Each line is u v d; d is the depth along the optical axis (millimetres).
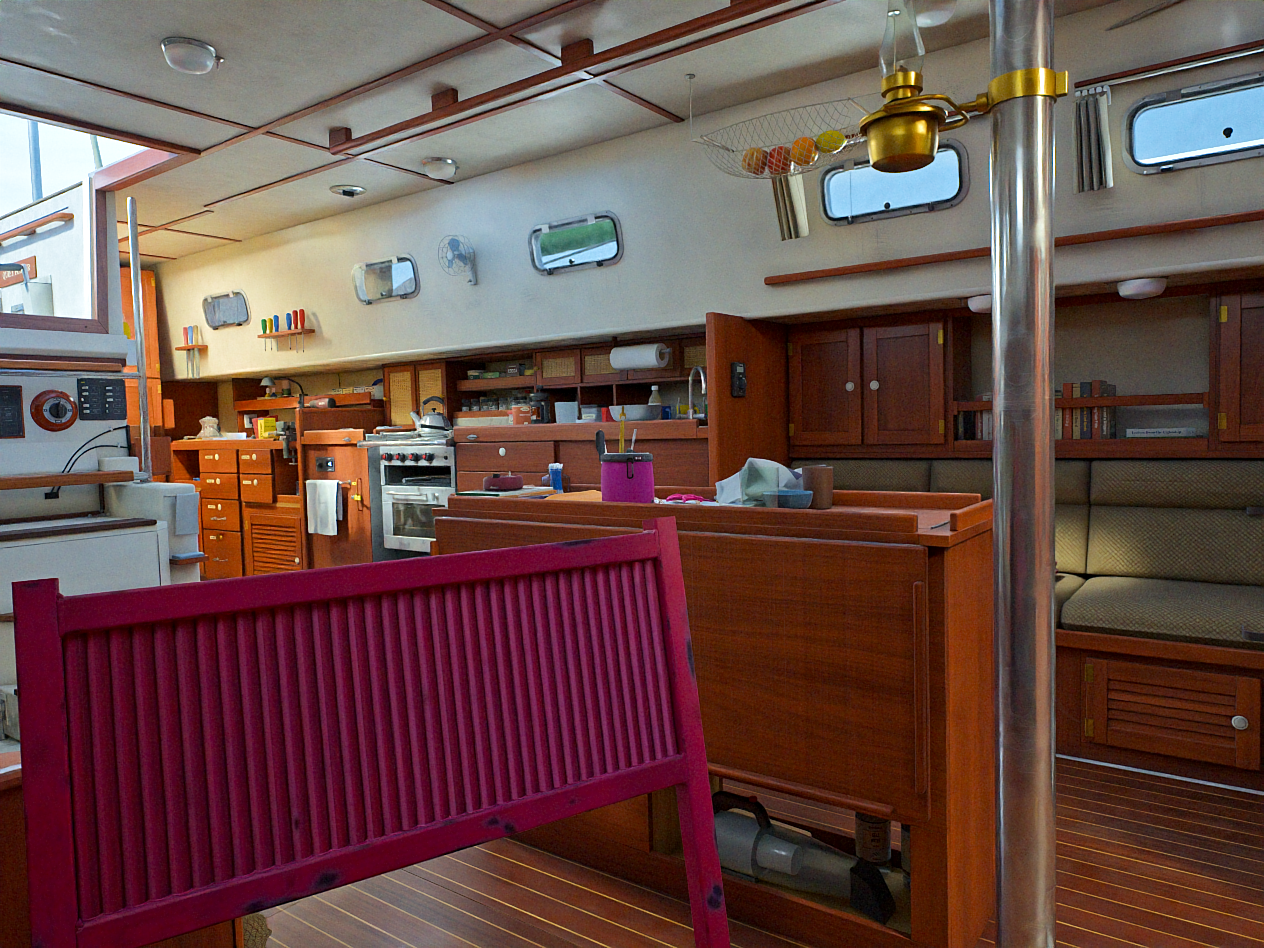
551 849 1863
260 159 3247
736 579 1477
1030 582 1112
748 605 1467
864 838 1648
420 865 1824
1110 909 1592
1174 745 2145
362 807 526
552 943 1536
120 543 3022
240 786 491
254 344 4780
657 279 3175
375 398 4687
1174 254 2251
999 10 1095
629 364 3479
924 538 1304
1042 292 1092
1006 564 1127
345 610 539
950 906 1372
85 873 448
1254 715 2045
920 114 1161
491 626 586
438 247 3635
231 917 475
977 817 1498
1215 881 1676
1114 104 2242
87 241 3548
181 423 5688
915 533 1313
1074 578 2638
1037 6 1072
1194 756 2122
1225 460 2515
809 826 1802
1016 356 1102
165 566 3186
